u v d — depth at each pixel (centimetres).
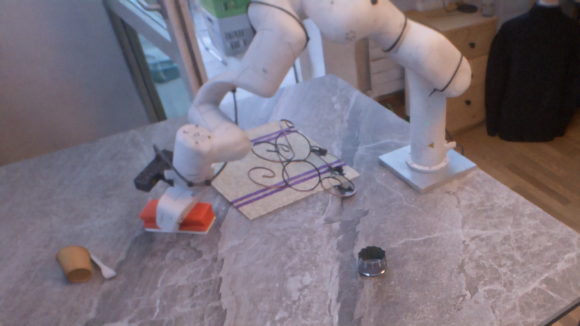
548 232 136.7
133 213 134.6
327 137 163.6
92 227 130.3
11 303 112.6
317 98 180.4
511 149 332.6
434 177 148.2
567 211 291.2
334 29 106.5
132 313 112.1
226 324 111.2
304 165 151.9
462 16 298.8
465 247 131.3
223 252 126.2
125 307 113.2
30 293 114.7
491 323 114.6
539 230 137.1
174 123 165.3
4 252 123.0
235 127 116.5
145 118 251.9
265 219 135.3
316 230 133.2
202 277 120.3
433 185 146.6
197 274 120.8
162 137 159.5
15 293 114.5
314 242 130.1
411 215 139.0
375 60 331.4
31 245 125.0
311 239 130.8
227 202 139.4
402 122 171.8
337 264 125.1
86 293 115.4
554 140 342.3
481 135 342.6
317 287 119.7
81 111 234.0
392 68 342.7
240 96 364.2
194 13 463.3
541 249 132.0
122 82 237.2
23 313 110.9
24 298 113.7
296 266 124.0
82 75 226.5
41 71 217.0
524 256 129.9
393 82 338.6
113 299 114.6
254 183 145.0
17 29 204.8
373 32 112.7
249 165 150.7
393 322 113.6
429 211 140.5
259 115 170.9
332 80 190.1
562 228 138.0
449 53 121.1
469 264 127.1
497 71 308.2
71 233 128.5
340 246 129.5
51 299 113.8
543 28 289.9
